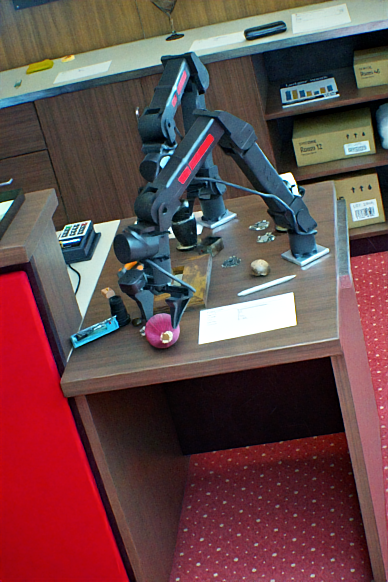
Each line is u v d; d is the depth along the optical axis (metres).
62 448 2.531
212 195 2.944
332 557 2.858
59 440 2.522
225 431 3.280
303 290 2.521
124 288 2.339
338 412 3.213
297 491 3.145
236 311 2.509
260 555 2.936
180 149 2.390
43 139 4.215
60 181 4.284
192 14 4.379
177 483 3.205
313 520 3.012
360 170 4.293
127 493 2.691
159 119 2.654
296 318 2.415
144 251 2.337
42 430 2.515
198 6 4.363
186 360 2.369
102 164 4.236
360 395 2.674
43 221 2.428
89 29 4.447
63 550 2.667
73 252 2.957
